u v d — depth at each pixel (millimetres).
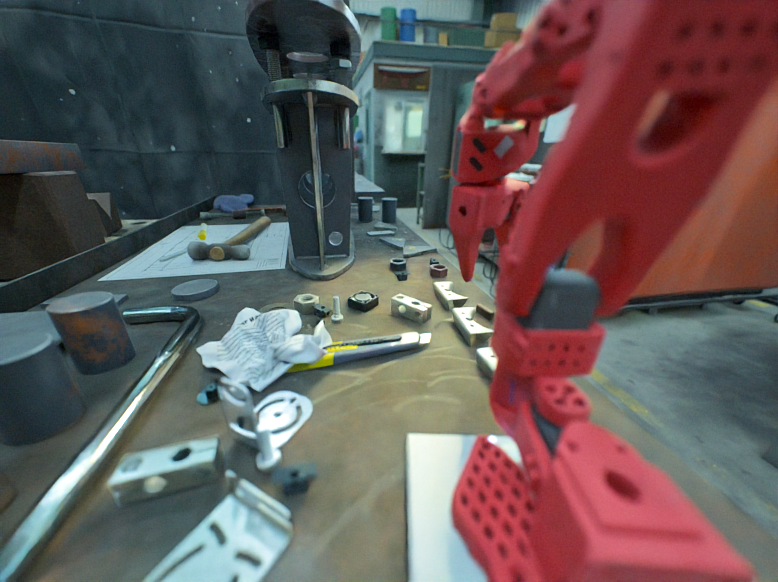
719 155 112
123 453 233
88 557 177
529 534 160
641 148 118
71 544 183
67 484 194
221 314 427
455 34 5398
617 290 156
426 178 4367
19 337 244
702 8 87
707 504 208
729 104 102
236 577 168
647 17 89
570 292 159
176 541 183
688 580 106
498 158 253
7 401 226
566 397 165
